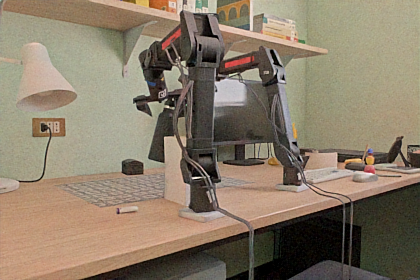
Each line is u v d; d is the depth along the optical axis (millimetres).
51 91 928
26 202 951
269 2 2122
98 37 1459
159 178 1340
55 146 1372
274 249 2119
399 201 1968
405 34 1913
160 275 833
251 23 1590
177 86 1725
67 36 1379
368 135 2087
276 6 2165
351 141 2168
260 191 1117
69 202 955
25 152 1304
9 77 1258
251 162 1742
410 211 1926
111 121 1515
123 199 991
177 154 948
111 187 1160
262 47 1157
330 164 1616
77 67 1410
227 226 763
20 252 600
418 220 1897
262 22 1727
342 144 2214
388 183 1277
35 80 869
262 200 994
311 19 2349
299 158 1174
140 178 1337
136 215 832
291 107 2313
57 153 1378
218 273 897
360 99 2116
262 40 1674
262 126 1841
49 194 1052
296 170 1128
